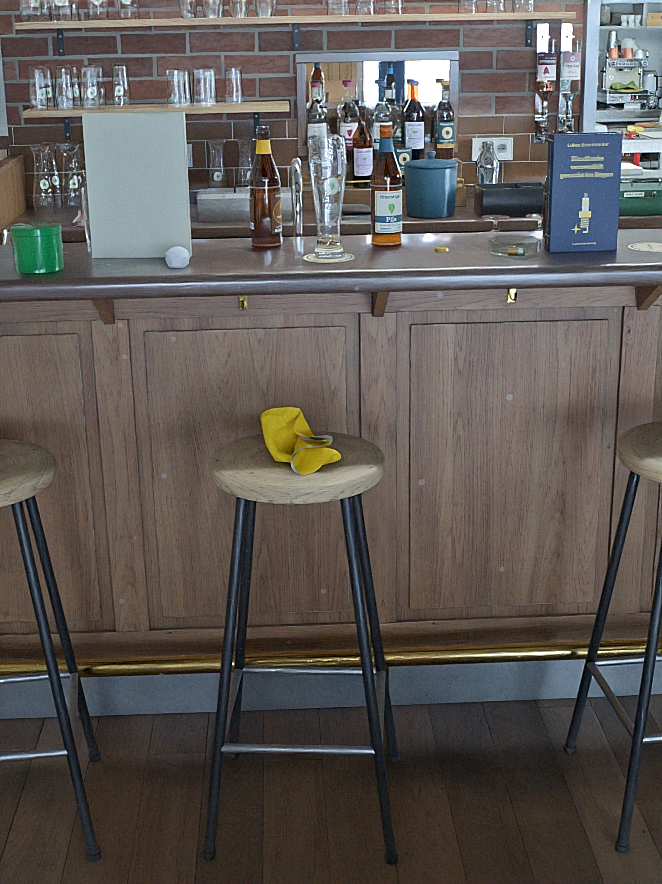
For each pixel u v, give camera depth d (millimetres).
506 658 2842
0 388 2775
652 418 2857
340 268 2528
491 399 2832
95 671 2808
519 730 2942
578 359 2811
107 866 2494
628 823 2493
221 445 2839
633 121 9415
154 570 2937
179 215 2639
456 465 2878
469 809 2654
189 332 2753
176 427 2821
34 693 3006
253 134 4726
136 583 2931
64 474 2845
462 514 2917
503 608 3008
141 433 2830
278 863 2496
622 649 2849
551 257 2603
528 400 2836
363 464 2384
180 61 4631
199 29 4599
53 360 2760
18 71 4620
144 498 2880
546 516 2928
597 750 2855
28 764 2841
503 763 2815
